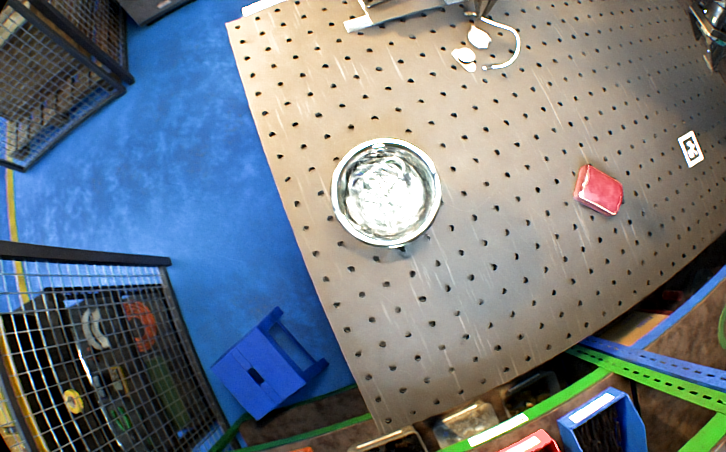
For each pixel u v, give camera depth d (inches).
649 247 29.55
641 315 39.56
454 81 31.01
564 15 32.16
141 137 65.64
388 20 30.74
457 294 29.07
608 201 28.40
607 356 29.63
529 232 29.63
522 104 30.86
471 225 29.66
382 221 29.31
